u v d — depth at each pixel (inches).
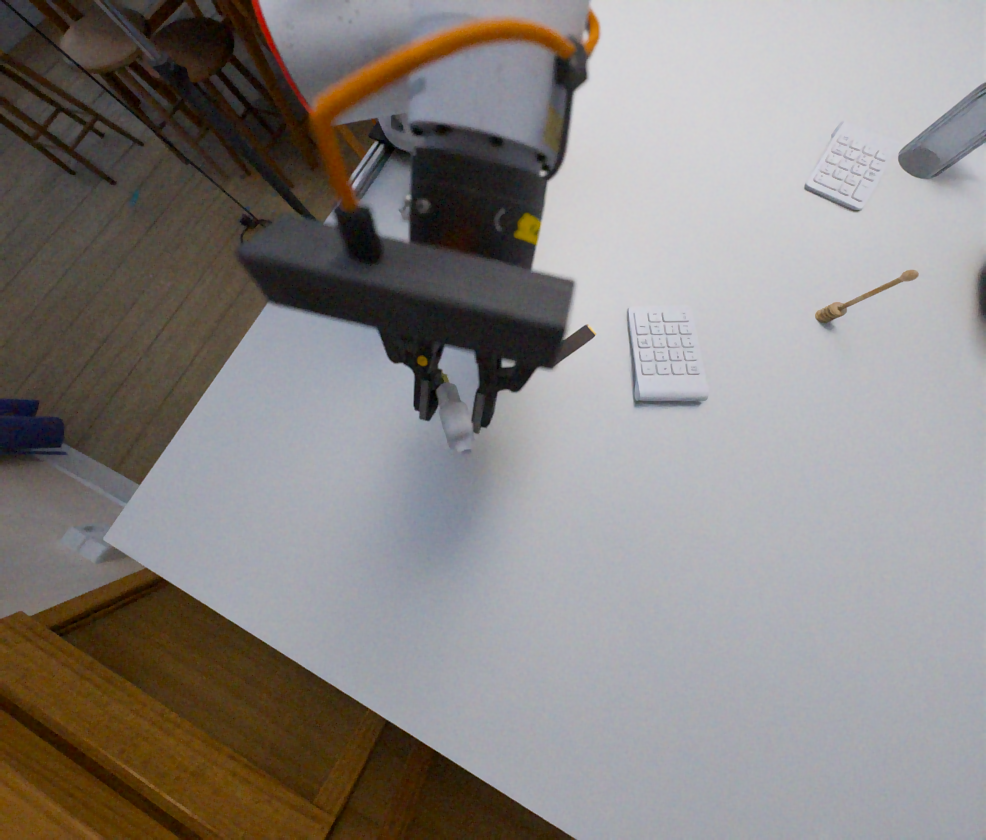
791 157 19.70
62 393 51.79
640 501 15.11
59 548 33.00
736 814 12.25
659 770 12.65
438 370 9.48
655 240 18.56
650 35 22.66
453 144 5.76
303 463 16.03
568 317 4.45
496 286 4.62
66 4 48.67
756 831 12.11
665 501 15.07
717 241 18.41
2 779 15.77
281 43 7.44
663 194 19.32
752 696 13.14
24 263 58.25
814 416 15.83
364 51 7.73
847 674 13.22
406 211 18.63
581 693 13.34
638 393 15.66
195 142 55.73
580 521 14.97
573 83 5.37
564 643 13.80
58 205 61.31
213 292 55.55
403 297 4.44
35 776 16.10
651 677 13.40
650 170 19.79
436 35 3.45
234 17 37.53
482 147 5.71
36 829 15.20
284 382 17.11
